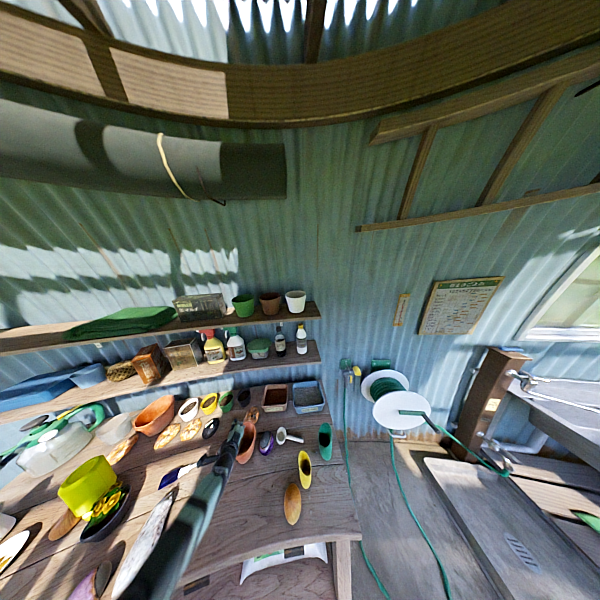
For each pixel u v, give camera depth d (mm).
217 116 613
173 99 602
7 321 910
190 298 765
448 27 600
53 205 747
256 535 716
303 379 1246
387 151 707
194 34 595
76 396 878
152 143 535
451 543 1219
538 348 1169
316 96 609
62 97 642
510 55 635
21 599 756
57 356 1006
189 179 562
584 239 911
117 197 737
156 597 367
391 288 957
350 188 745
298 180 720
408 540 1204
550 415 1098
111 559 754
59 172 573
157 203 745
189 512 451
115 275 856
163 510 761
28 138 534
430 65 617
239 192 595
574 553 1213
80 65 590
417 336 1118
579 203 864
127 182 578
